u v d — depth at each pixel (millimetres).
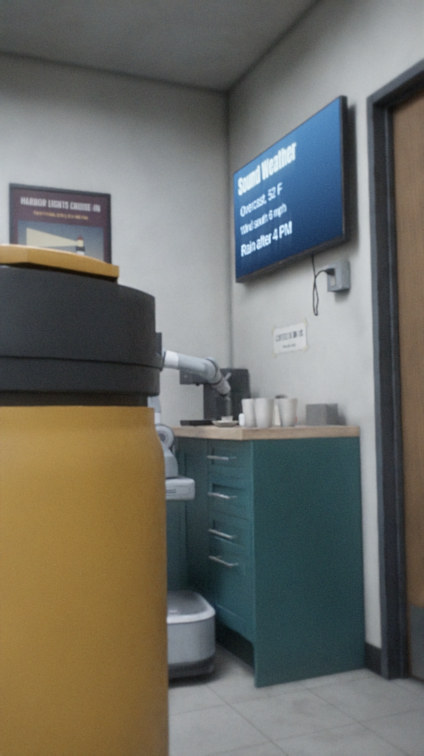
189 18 3173
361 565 2734
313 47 3095
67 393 1283
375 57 2690
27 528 1181
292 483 2636
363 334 2750
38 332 1212
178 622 2555
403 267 2653
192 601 2780
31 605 1178
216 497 2885
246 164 3516
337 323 2913
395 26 2582
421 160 2564
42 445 1218
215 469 2876
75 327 1261
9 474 1170
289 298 3273
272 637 2571
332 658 2663
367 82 2735
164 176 3740
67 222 3523
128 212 3653
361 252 2765
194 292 3773
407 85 2549
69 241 3522
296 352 3212
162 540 1510
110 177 3625
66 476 1231
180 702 2424
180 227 3761
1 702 1143
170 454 2751
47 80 3524
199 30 3273
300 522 2640
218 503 2848
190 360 2794
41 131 3499
